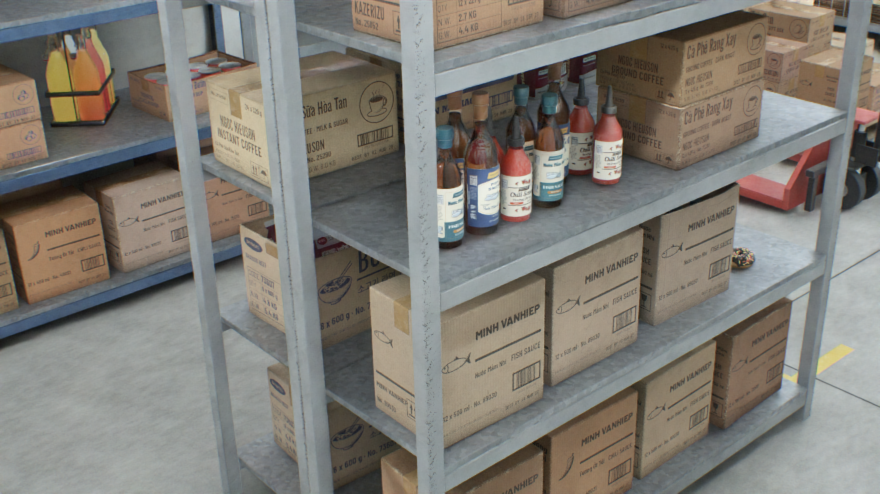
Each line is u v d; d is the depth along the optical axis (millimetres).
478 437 2298
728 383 2990
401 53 1898
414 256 1983
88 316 3943
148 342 3771
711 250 2759
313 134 2462
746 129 2652
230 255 4216
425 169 1900
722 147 2603
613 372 2519
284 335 2692
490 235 2209
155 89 3957
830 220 3008
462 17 1924
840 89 2865
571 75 3079
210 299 2747
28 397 3473
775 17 5696
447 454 2247
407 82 1842
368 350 2622
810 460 3121
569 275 2378
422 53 1811
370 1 1976
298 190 2248
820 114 2848
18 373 3602
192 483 3068
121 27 4265
